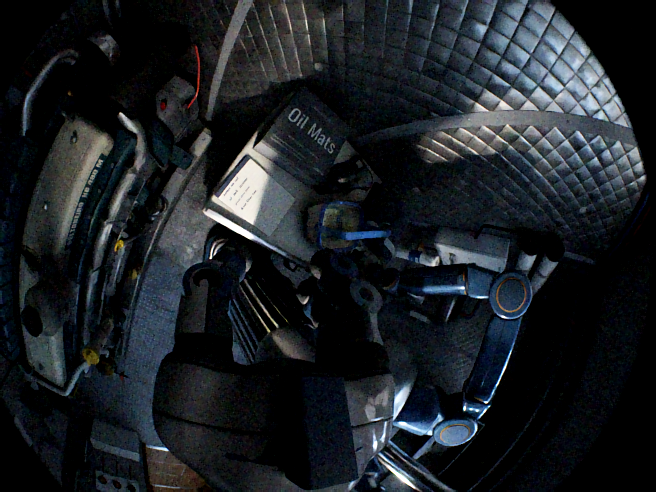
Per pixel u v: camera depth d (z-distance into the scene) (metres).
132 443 0.751
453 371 1.302
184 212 1.128
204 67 0.512
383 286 0.489
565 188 0.200
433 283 0.381
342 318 0.098
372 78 0.380
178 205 1.095
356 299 0.101
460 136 0.389
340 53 0.338
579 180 0.138
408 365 0.348
